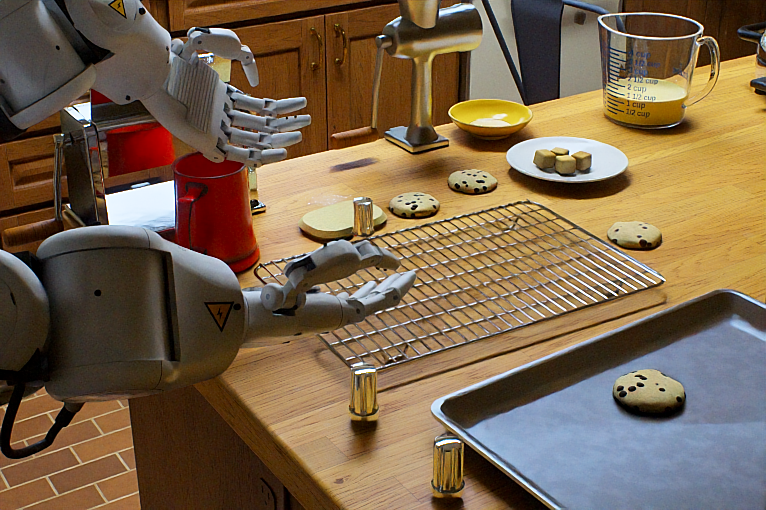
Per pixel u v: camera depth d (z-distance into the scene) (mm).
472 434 944
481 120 1605
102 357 655
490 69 3418
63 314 664
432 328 1103
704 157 1503
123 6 967
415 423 961
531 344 1076
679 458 915
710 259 1235
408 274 865
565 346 1072
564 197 1385
